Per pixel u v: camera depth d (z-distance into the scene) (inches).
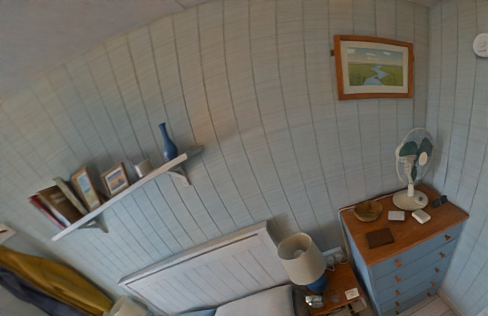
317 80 20.99
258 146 21.50
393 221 31.79
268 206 27.51
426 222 31.34
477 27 15.45
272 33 12.90
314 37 16.49
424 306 51.65
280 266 33.27
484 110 22.37
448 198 37.94
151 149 8.83
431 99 31.55
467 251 36.84
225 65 11.76
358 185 35.91
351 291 37.05
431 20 21.00
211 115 14.38
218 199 20.92
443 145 33.79
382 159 35.50
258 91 17.13
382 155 34.97
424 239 27.88
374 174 36.51
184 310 20.32
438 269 39.28
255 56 13.75
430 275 41.19
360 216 29.67
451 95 26.75
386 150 34.80
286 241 30.90
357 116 27.82
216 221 22.11
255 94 17.11
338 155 30.09
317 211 33.86
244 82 15.09
